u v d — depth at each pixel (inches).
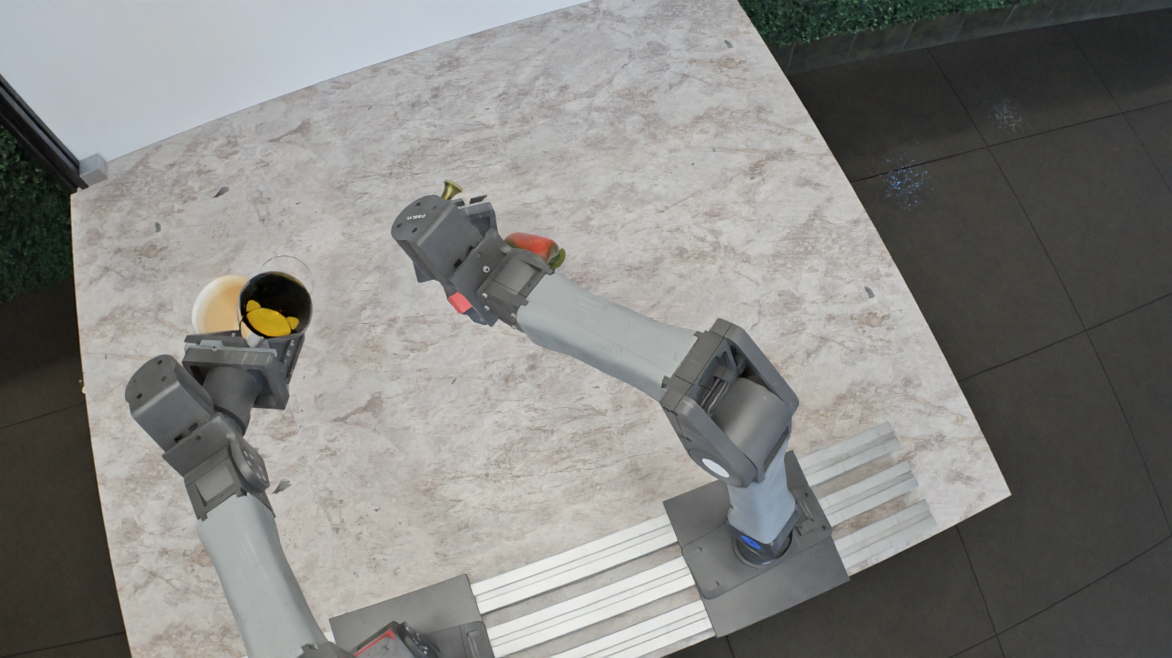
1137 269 77.46
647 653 36.70
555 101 50.87
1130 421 70.80
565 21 53.58
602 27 53.36
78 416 71.28
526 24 53.49
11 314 75.55
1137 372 72.82
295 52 48.40
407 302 45.46
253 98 50.47
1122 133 84.67
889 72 87.06
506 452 42.13
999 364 73.34
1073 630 63.14
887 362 44.00
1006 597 64.69
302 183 48.62
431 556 40.00
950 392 43.27
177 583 39.13
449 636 36.38
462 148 49.50
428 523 40.66
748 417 24.98
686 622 37.48
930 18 82.53
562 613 37.43
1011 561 65.95
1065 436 70.39
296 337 34.05
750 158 49.20
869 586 65.54
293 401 43.17
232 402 29.16
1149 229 79.47
